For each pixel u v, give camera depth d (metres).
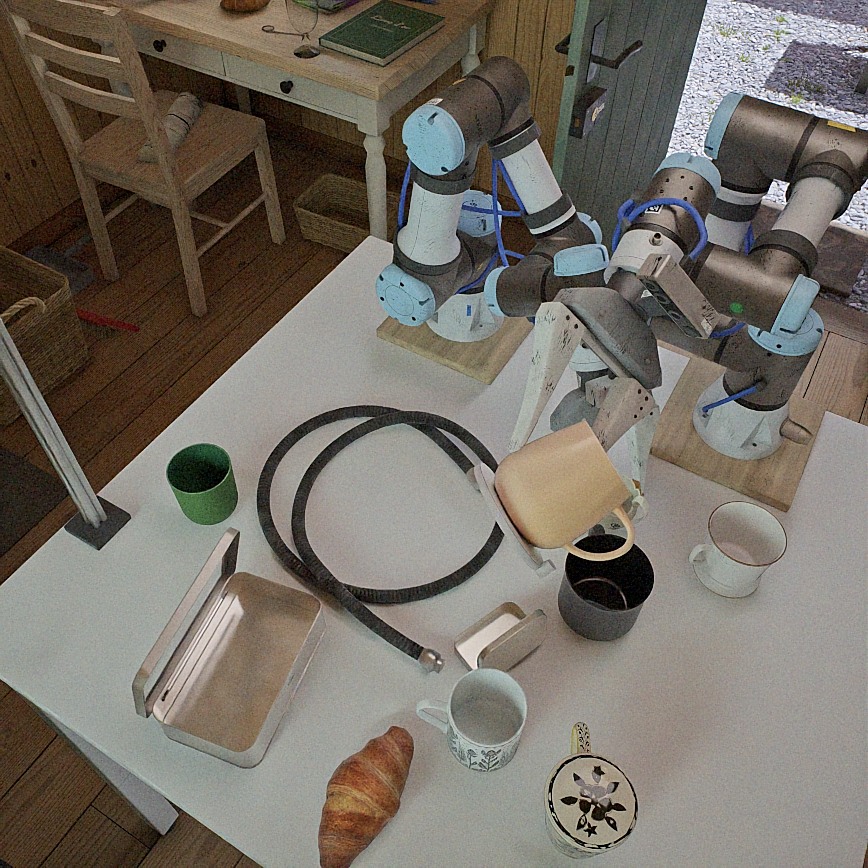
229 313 2.614
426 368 1.245
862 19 4.106
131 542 1.038
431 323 1.267
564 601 0.945
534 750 0.877
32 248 2.737
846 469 1.131
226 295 2.670
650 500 1.092
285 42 2.193
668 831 0.827
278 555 1.015
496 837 0.821
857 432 1.175
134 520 1.059
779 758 0.875
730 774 0.864
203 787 0.848
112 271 2.684
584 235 1.031
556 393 1.216
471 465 1.100
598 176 1.955
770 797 0.849
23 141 2.576
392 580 1.008
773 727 0.897
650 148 2.264
